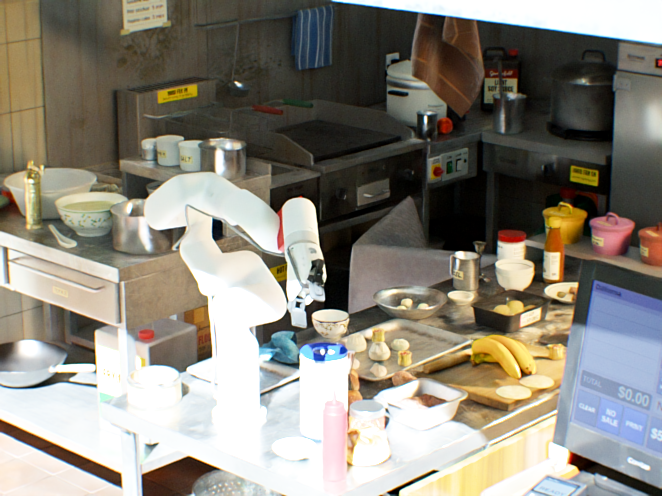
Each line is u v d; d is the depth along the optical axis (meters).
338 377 3.642
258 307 3.728
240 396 3.765
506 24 7.407
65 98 5.974
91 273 4.805
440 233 7.441
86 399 5.495
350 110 6.683
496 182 6.758
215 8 6.437
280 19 6.717
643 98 6.112
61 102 5.964
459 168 6.623
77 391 5.565
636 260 4.732
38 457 5.616
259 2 6.609
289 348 4.178
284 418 3.811
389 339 4.333
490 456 2.942
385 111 7.091
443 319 4.490
